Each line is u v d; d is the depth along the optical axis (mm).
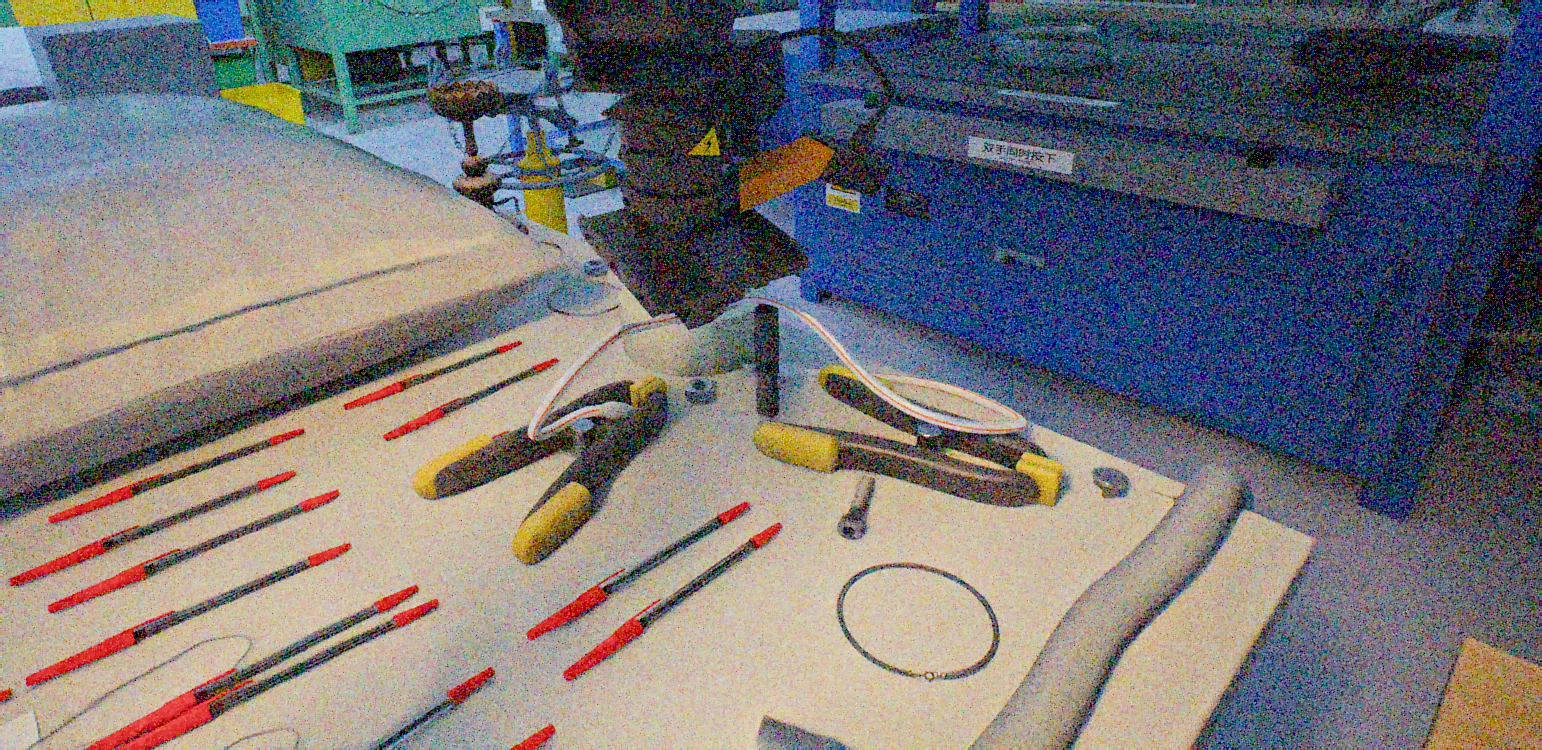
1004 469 462
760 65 451
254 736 330
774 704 331
